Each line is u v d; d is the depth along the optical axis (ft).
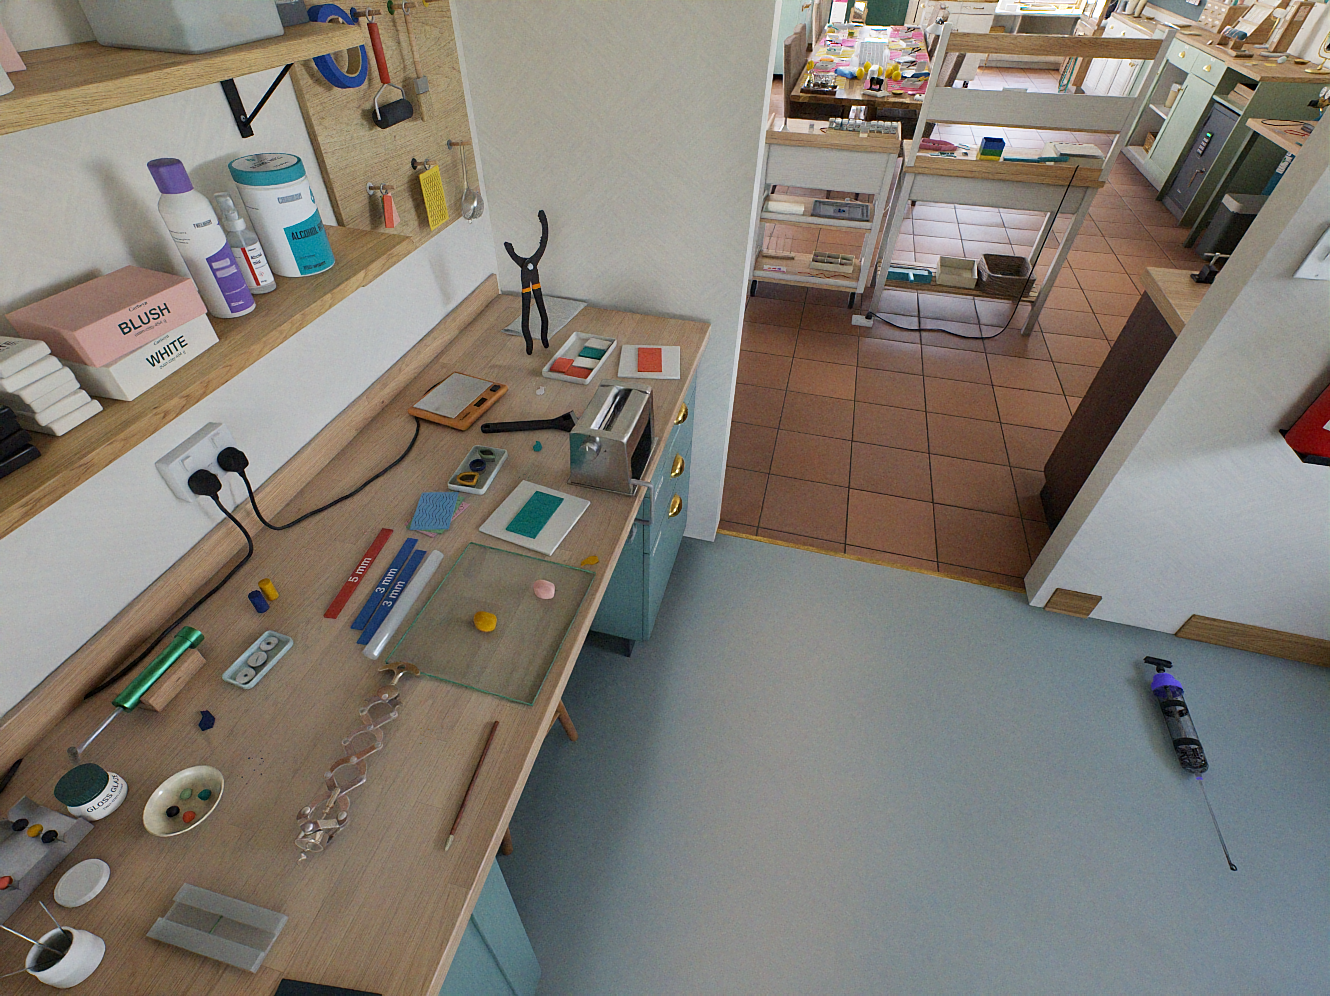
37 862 2.460
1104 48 9.094
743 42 4.557
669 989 4.679
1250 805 5.738
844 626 7.032
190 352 2.756
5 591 2.696
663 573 6.551
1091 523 6.399
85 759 2.841
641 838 5.410
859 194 17.546
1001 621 7.125
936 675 6.607
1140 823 5.597
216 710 3.011
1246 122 14.490
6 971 2.303
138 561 3.218
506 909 3.332
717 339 6.105
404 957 2.330
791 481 8.792
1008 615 7.187
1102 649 6.885
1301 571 6.177
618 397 4.295
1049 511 8.275
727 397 6.502
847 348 11.468
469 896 2.473
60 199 2.628
